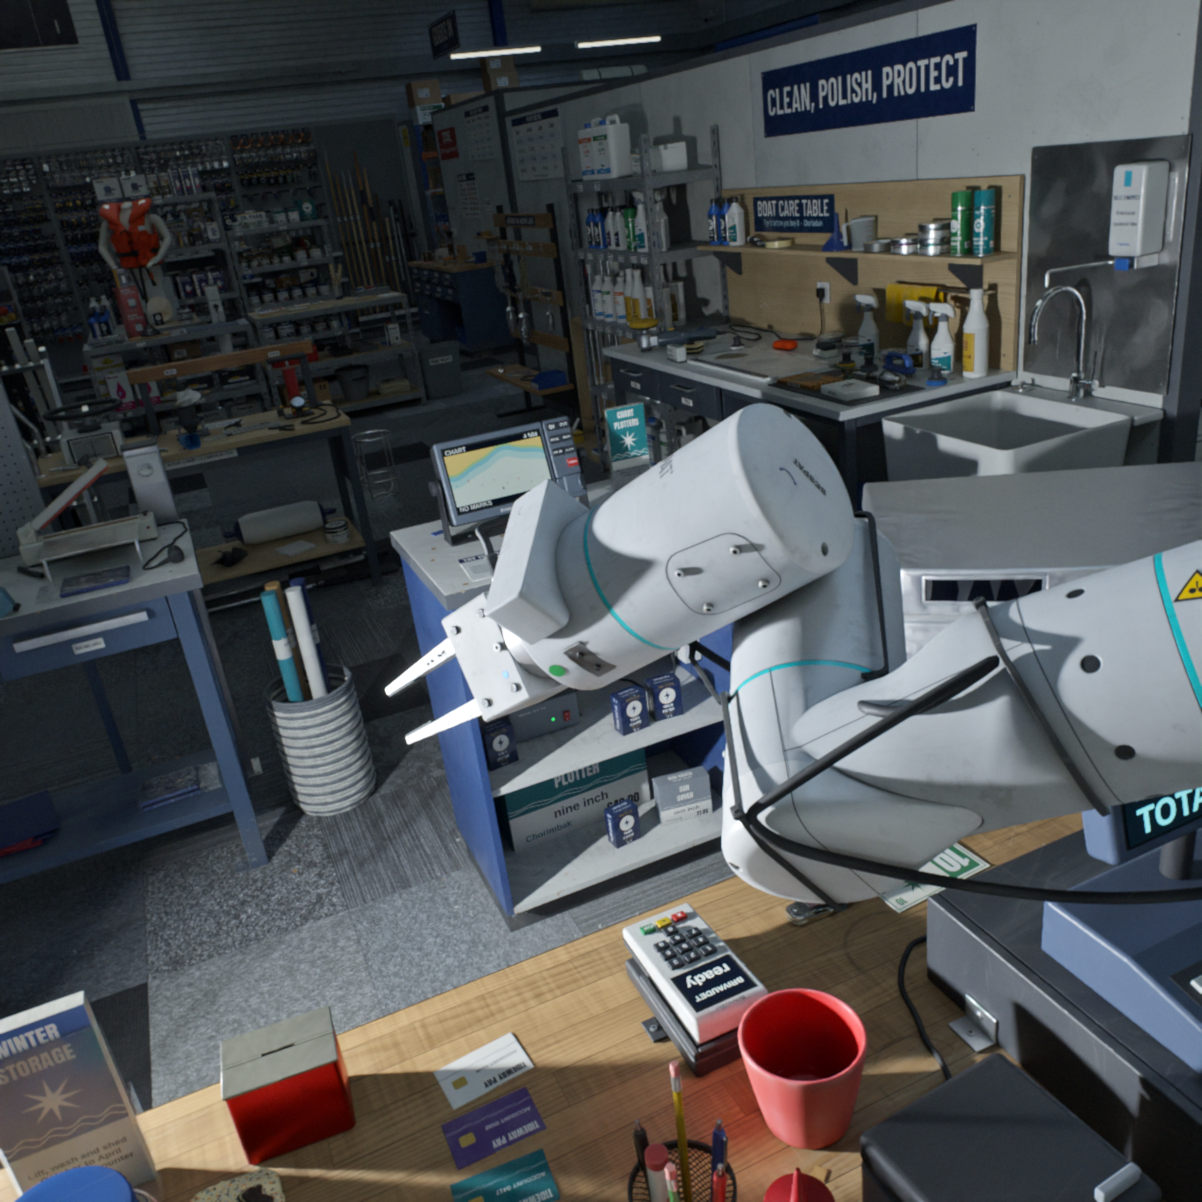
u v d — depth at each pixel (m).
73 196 11.432
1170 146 2.818
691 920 1.114
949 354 3.576
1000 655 0.456
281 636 2.979
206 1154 0.969
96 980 2.590
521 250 7.005
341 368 8.705
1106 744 0.439
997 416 3.499
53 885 2.986
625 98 5.613
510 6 14.577
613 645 0.594
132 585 2.554
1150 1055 0.825
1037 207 3.278
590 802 2.744
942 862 1.224
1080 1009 0.875
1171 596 0.430
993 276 3.499
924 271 3.798
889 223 3.903
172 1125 1.005
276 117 13.830
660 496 0.549
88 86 12.752
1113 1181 0.693
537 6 14.657
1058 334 3.333
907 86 3.667
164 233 8.680
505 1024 1.074
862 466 4.513
